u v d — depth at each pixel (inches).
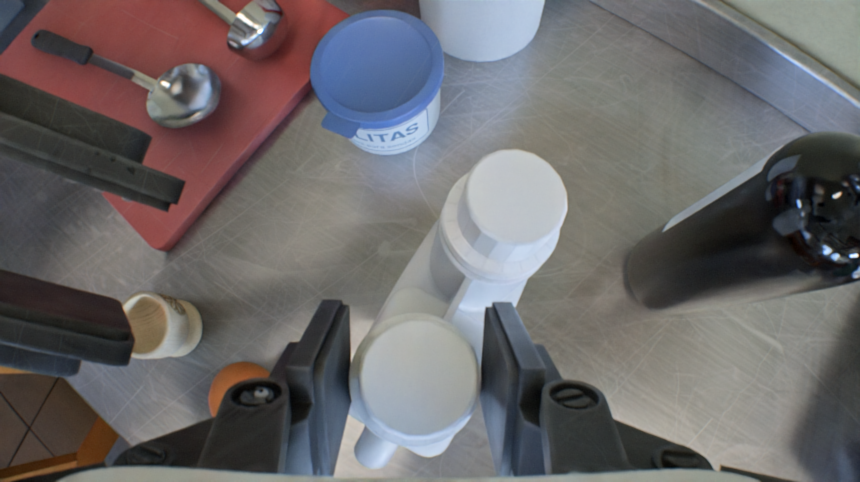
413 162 16.87
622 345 14.95
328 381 3.73
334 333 4.15
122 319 3.50
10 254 16.93
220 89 16.08
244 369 13.66
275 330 15.66
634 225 15.90
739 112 16.74
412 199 16.53
